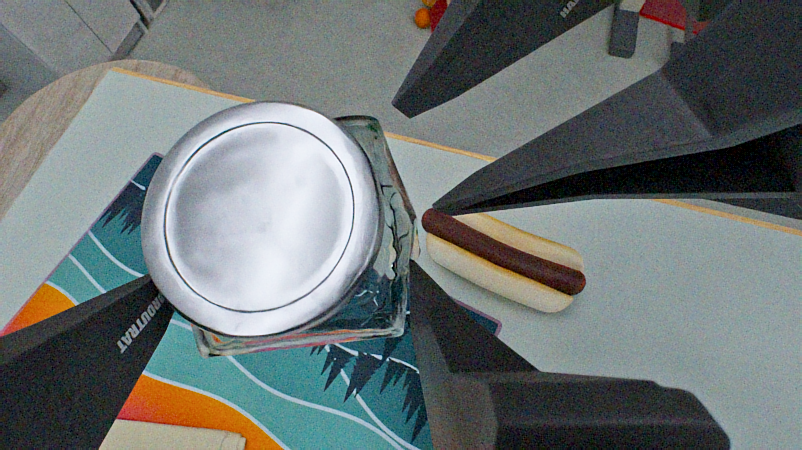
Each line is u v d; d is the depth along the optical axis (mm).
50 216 408
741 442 316
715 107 63
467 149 1473
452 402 71
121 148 436
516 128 1501
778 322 349
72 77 855
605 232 385
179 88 465
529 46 121
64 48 1402
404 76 1608
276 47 1685
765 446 315
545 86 1570
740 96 60
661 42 1636
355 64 1638
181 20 1759
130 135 443
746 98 59
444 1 1553
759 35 56
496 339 80
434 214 343
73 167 429
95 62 1524
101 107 458
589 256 376
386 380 339
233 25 1739
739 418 323
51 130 805
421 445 320
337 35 1700
